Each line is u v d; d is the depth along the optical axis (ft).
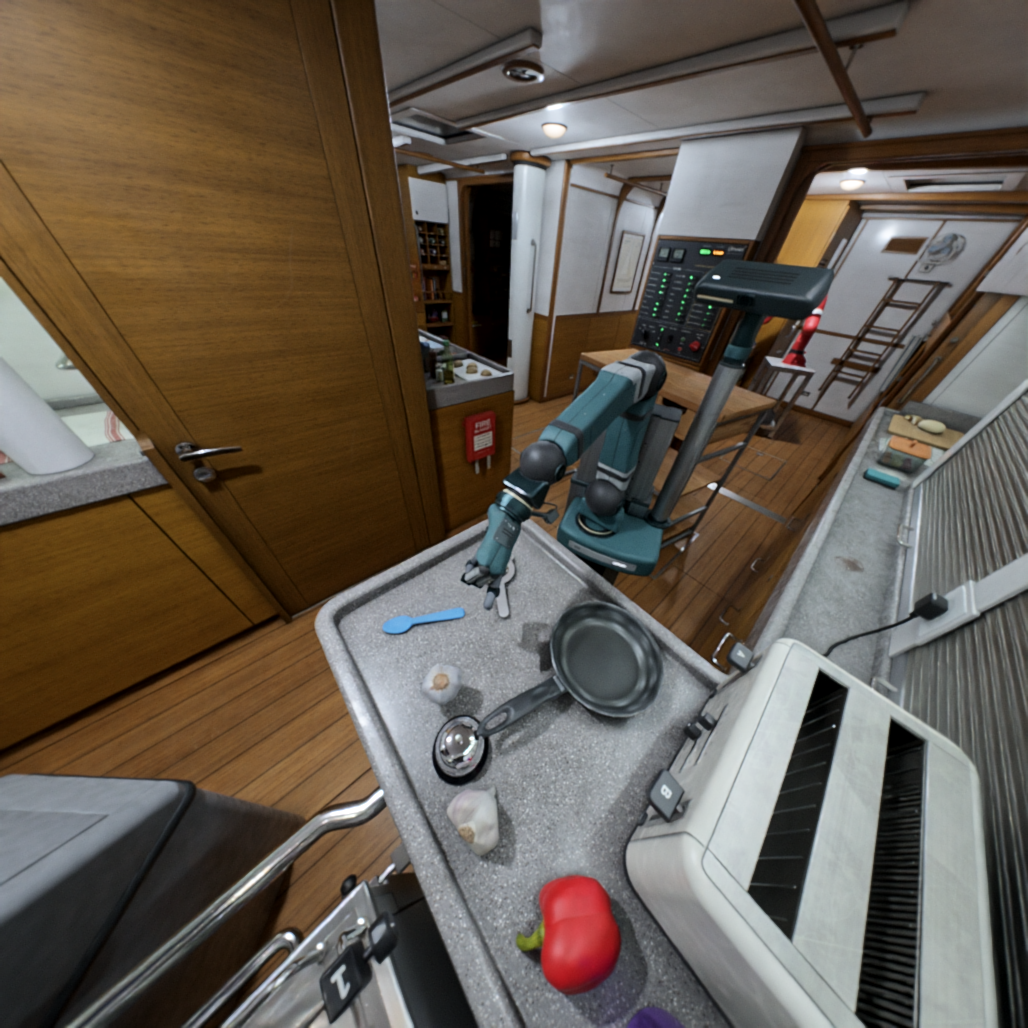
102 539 3.084
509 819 1.345
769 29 3.139
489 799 1.286
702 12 3.011
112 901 1.650
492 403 5.737
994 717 1.219
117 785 1.919
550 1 3.063
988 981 0.711
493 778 1.444
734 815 0.886
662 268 7.361
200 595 3.959
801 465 10.419
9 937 1.301
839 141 5.133
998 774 1.083
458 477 6.148
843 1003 0.670
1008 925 0.839
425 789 1.397
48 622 3.137
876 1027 0.711
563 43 3.671
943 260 10.241
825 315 12.644
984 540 1.970
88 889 1.547
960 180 7.425
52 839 1.565
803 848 0.875
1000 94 3.800
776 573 3.538
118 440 3.263
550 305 10.527
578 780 1.462
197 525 3.549
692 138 6.114
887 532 3.086
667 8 3.005
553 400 13.149
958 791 0.968
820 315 9.767
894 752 1.153
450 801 1.374
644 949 1.119
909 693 1.661
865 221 11.056
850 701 1.149
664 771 1.063
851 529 3.079
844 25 2.892
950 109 4.228
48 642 3.217
